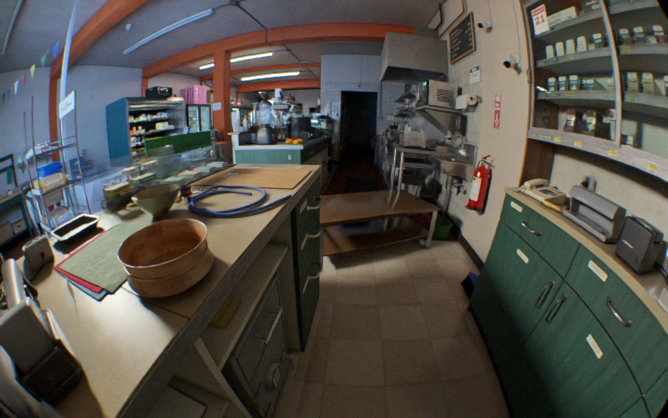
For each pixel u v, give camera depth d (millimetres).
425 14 2490
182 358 195
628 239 220
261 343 577
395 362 999
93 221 416
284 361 818
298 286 829
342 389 867
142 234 300
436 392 785
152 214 477
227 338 384
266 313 621
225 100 4183
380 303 1449
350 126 12366
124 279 257
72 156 2617
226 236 421
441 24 2290
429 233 2054
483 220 1740
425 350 1048
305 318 978
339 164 6370
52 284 187
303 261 870
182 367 308
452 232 2422
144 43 2696
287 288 827
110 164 3741
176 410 267
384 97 5471
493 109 1498
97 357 126
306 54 5291
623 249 238
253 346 521
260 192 693
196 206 572
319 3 2539
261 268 621
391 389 846
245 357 469
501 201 1460
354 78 5408
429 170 3476
